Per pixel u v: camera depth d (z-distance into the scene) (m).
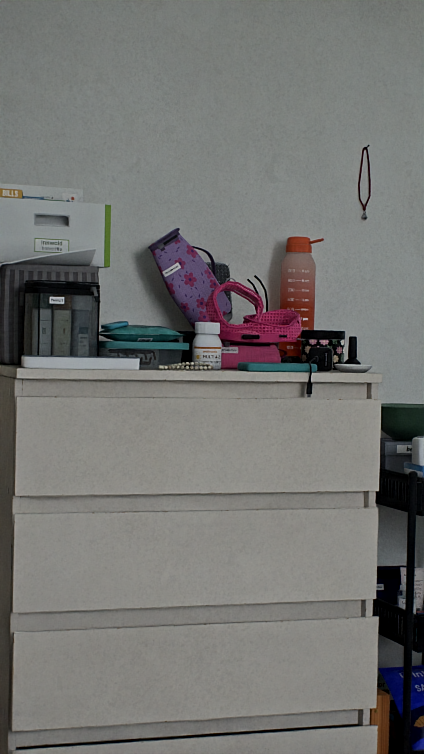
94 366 2.577
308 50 3.125
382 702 2.784
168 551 2.619
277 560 2.686
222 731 2.702
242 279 3.095
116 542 2.588
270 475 2.676
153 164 3.025
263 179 3.102
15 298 2.716
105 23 2.982
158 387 2.640
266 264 3.111
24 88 2.934
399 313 3.214
